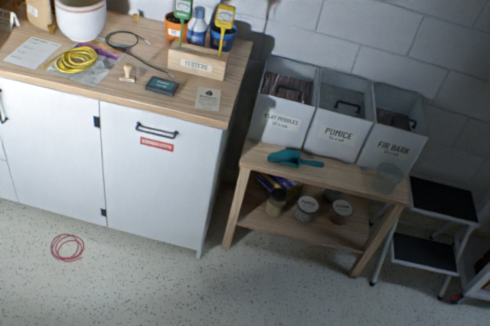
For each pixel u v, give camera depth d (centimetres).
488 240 255.9
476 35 174.7
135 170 179.2
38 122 170.0
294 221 217.7
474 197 235.2
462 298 218.9
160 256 216.8
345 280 224.8
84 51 170.0
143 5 191.6
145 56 174.1
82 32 167.5
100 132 168.6
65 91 156.4
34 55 163.3
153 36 185.2
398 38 182.5
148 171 178.3
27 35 172.0
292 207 223.7
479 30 173.1
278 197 209.2
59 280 198.0
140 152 171.7
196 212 190.6
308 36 189.4
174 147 167.0
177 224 198.6
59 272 200.7
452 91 194.5
